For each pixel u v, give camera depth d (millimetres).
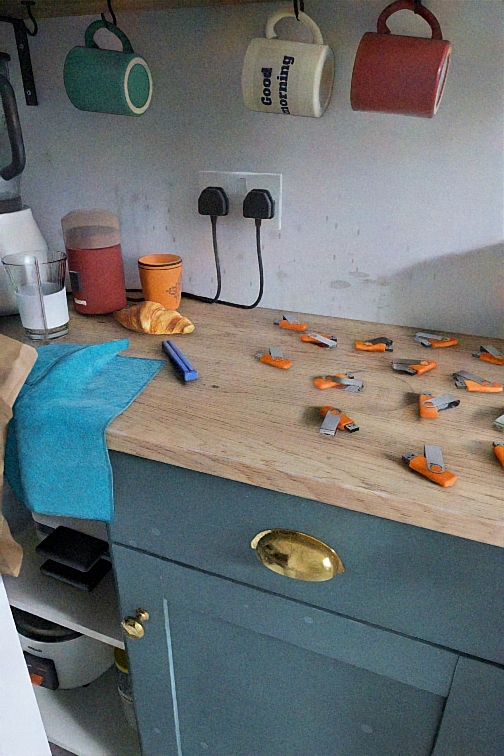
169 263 876
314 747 713
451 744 600
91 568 905
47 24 878
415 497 474
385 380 683
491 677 538
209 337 813
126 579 700
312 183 826
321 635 605
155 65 840
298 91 626
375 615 561
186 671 751
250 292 943
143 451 569
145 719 835
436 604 525
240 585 622
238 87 808
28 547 1004
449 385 671
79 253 843
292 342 796
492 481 495
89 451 591
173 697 780
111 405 616
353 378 678
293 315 903
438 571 508
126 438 571
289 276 903
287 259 892
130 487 622
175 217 937
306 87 620
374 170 785
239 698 730
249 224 881
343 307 890
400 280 837
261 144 830
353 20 717
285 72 621
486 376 694
